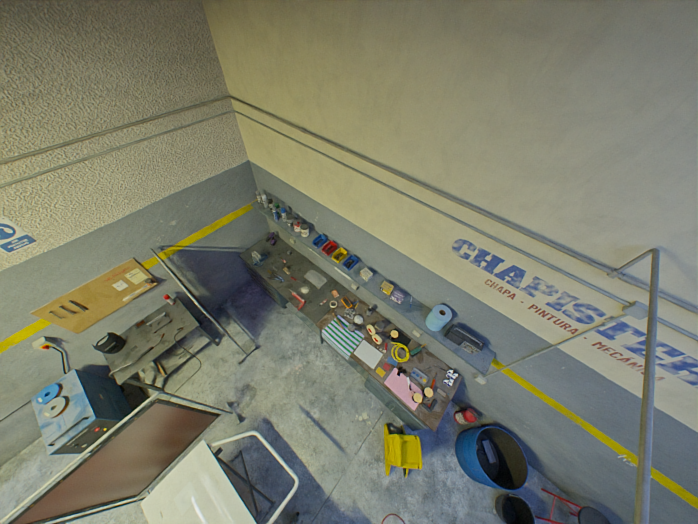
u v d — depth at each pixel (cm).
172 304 339.0
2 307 216.8
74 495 180.2
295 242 382.5
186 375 361.2
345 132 187.9
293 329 409.2
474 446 271.0
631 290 124.6
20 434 290.2
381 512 276.4
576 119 101.9
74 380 278.9
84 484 182.1
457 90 123.7
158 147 240.5
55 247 222.2
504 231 150.6
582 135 103.5
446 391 275.0
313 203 280.6
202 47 224.8
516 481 263.4
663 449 166.5
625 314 131.3
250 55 207.1
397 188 186.3
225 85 255.7
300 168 256.5
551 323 166.6
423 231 194.5
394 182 184.9
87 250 241.9
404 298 255.9
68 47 169.7
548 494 288.9
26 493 279.6
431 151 151.4
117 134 212.8
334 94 174.1
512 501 280.0
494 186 139.0
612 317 138.1
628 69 86.2
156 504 213.2
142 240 276.5
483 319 208.0
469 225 162.5
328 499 282.1
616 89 90.5
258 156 301.4
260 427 323.5
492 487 270.1
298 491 285.7
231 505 212.8
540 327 174.4
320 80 175.0
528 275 157.1
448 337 225.9
